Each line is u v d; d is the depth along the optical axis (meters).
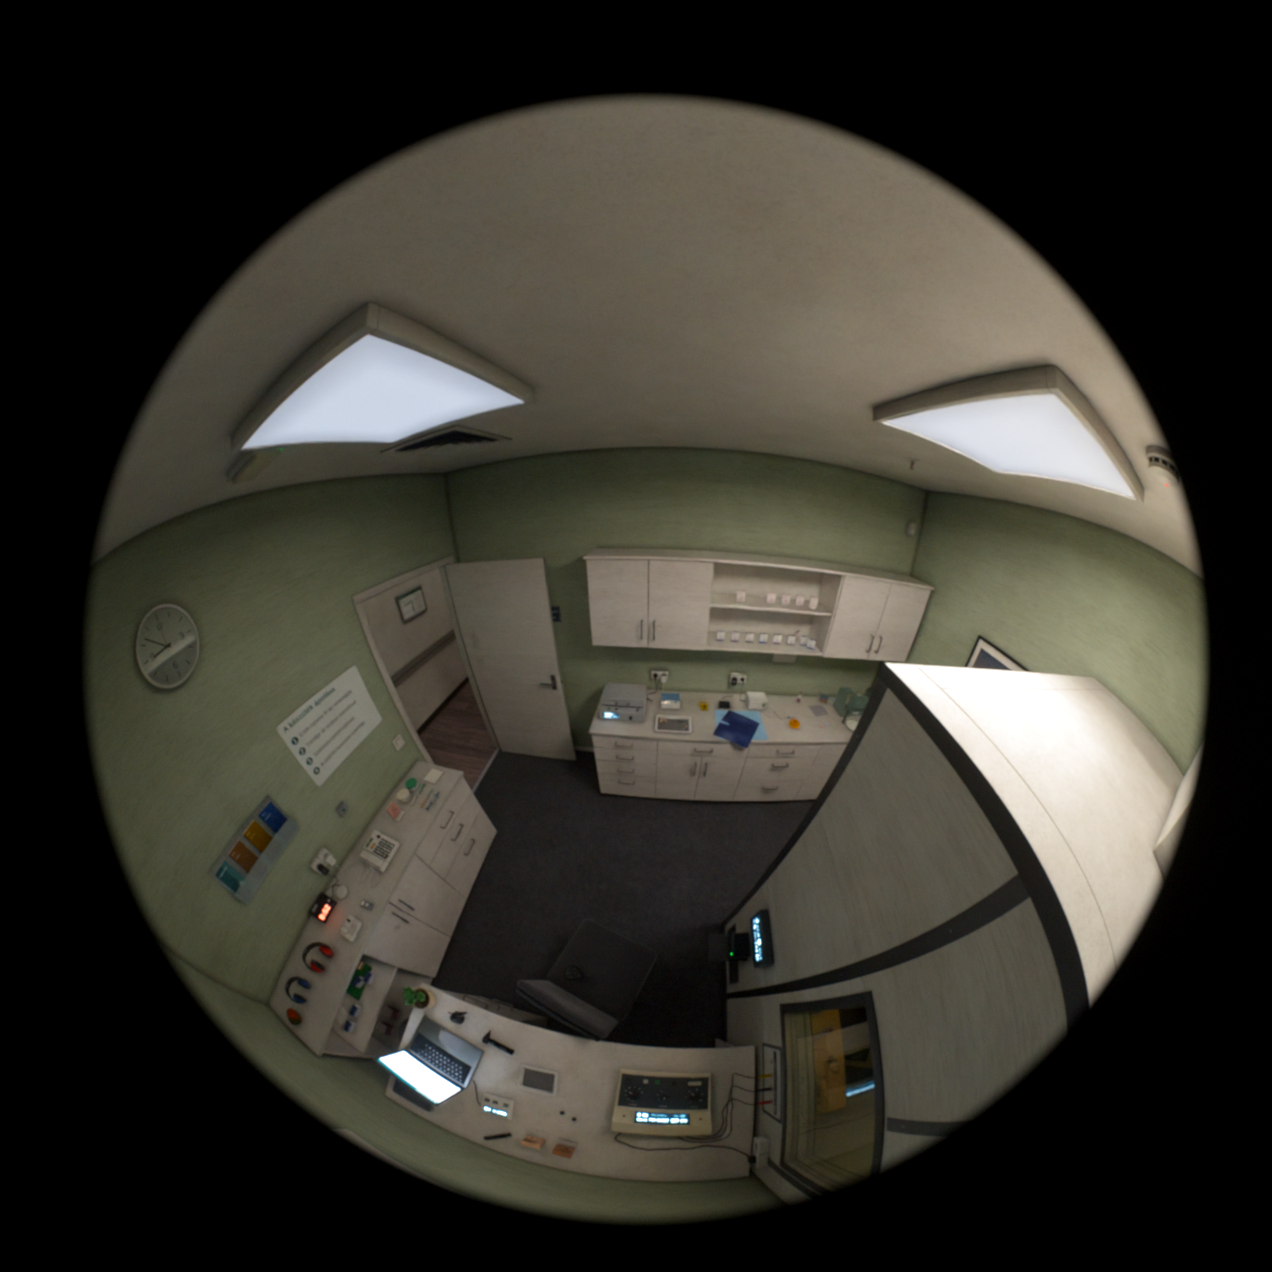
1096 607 0.430
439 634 3.582
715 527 1.941
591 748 3.127
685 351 0.472
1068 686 0.429
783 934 0.807
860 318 0.233
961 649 1.376
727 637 2.222
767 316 0.302
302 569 0.917
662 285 0.253
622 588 1.912
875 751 0.578
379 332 0.186
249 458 0.294
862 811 0.585
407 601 2.938
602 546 2.084
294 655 0.920
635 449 1.727
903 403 0.449
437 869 1.403
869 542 1.824
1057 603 0.662
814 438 1.070
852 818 0.619
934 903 0.292
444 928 1.321
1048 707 0.371
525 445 1.419
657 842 2.254
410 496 1.568
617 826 2.385
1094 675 0.451
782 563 1.750
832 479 1.657
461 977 1.176
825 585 1.955
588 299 0.283
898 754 0.497
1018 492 0.664
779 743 2.079
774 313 0.289
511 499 1.946
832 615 1.861
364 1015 0.535
